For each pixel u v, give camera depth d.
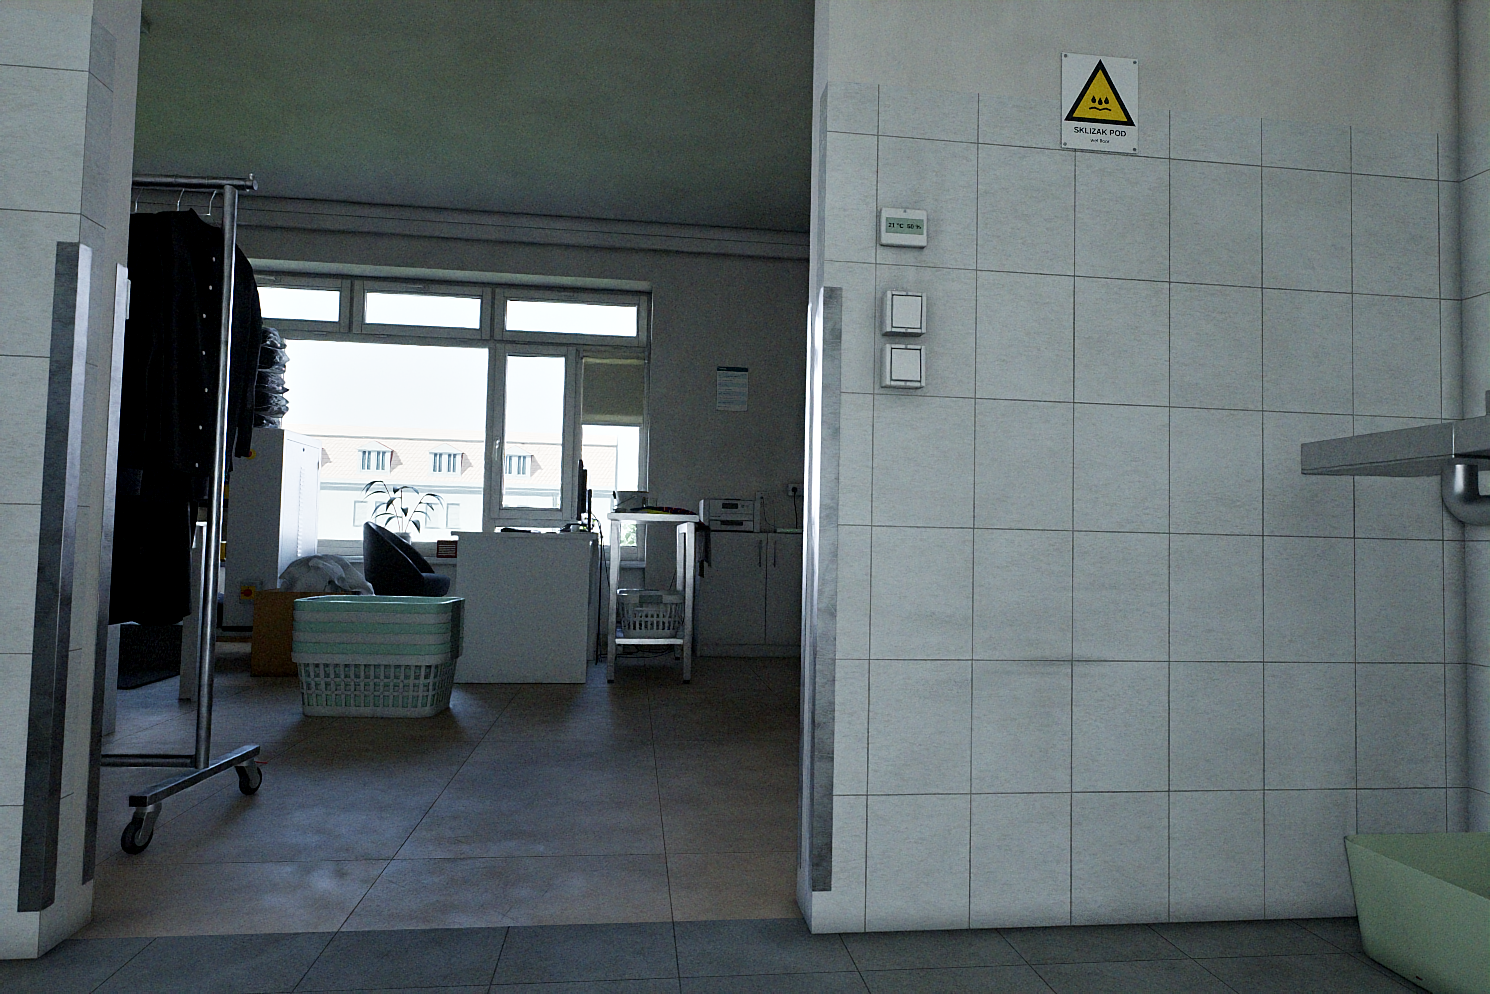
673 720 3.665
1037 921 1.738
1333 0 1.905
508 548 4.527
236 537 4.961
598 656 5.628
